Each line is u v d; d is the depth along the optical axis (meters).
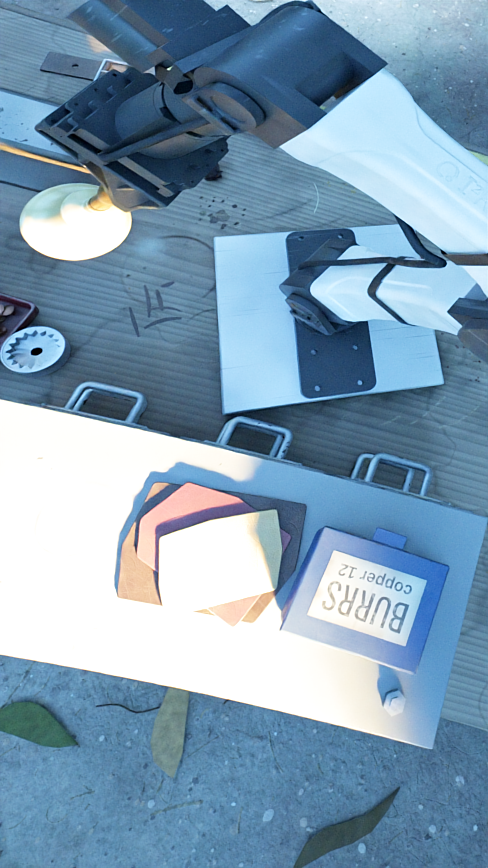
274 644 0.615
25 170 0.845
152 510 0.628
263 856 1.307
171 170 0.550
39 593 0.597
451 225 0.442
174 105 0.497
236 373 0.801
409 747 1.396
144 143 0.506
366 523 0.662
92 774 1.299
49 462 0.631
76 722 1.316
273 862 1.307
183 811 1.305
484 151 1.011
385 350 0.845
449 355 0.876
